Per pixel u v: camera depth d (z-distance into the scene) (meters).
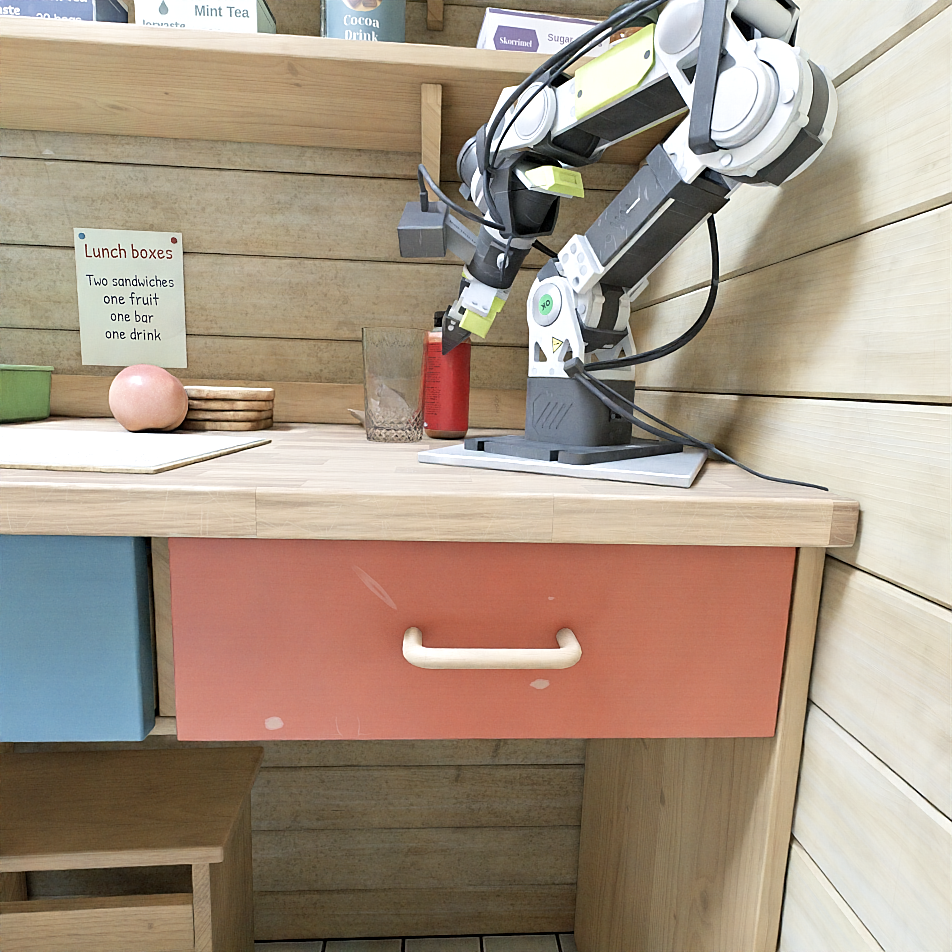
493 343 0.920
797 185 0.498
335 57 0.619
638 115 0.501
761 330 0.548
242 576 0.421
